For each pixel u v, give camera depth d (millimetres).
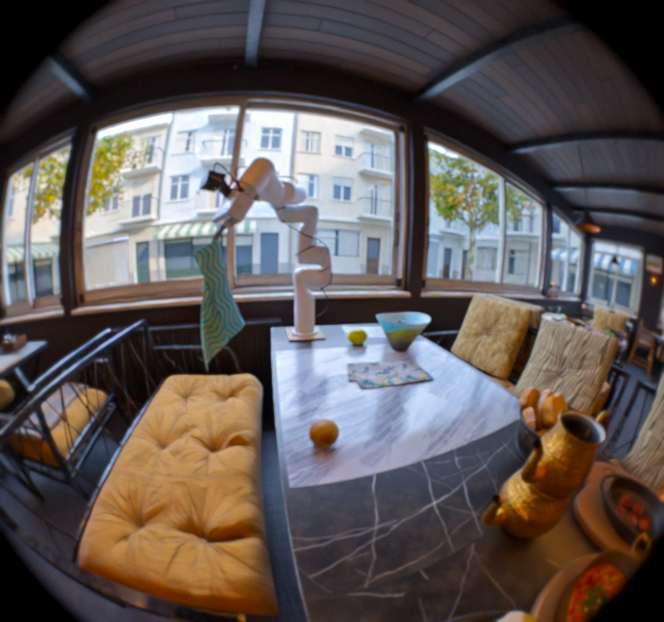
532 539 185
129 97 736
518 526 193
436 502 320
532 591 94
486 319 1382
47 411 538
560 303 3046
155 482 503
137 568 213
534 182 2109
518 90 848
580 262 3384
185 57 707
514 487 244
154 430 727
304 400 644
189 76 859
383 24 614
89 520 261
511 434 460
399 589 174
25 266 770
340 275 1773
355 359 923
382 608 147
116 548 235
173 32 418
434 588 164
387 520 296
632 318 2231
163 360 1292
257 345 1479
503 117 1300
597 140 739
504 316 1259
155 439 702
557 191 2361
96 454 880
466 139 1653
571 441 174
